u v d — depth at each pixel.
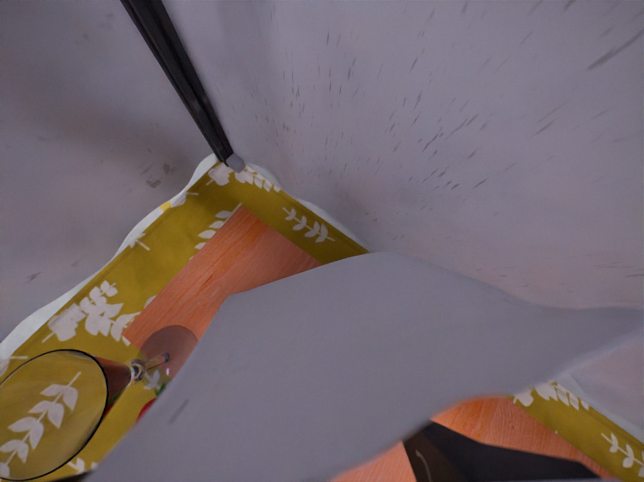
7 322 0.244
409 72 0.113
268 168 0.333
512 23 0.080
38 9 0.142
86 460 0.229
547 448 0.271
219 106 0.247
